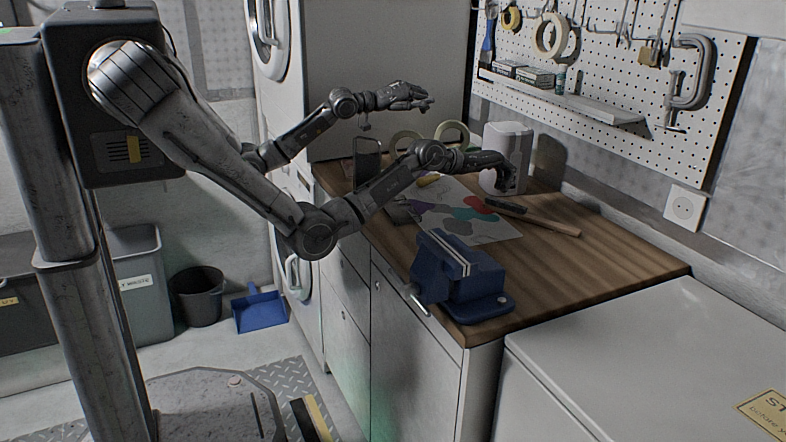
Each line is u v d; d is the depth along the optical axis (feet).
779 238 3.265
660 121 3.787
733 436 2.520
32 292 5.956
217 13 6.656
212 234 7.874
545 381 2.869
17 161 3.179
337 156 5.614
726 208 3.540
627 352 3.036
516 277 3.671
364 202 3.743
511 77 4.814
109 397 4.044
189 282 7.917
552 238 4.172
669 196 3.881
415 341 3.894
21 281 5.855
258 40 6.071
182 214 7.548
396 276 3.356
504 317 3.272
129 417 4.204
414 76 5.611
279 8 4.990
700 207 3.673
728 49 3.261
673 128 3.634
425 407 3.949
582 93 4.406
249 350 7.270
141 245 7.405
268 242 8.338
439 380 3.636
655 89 3.776
